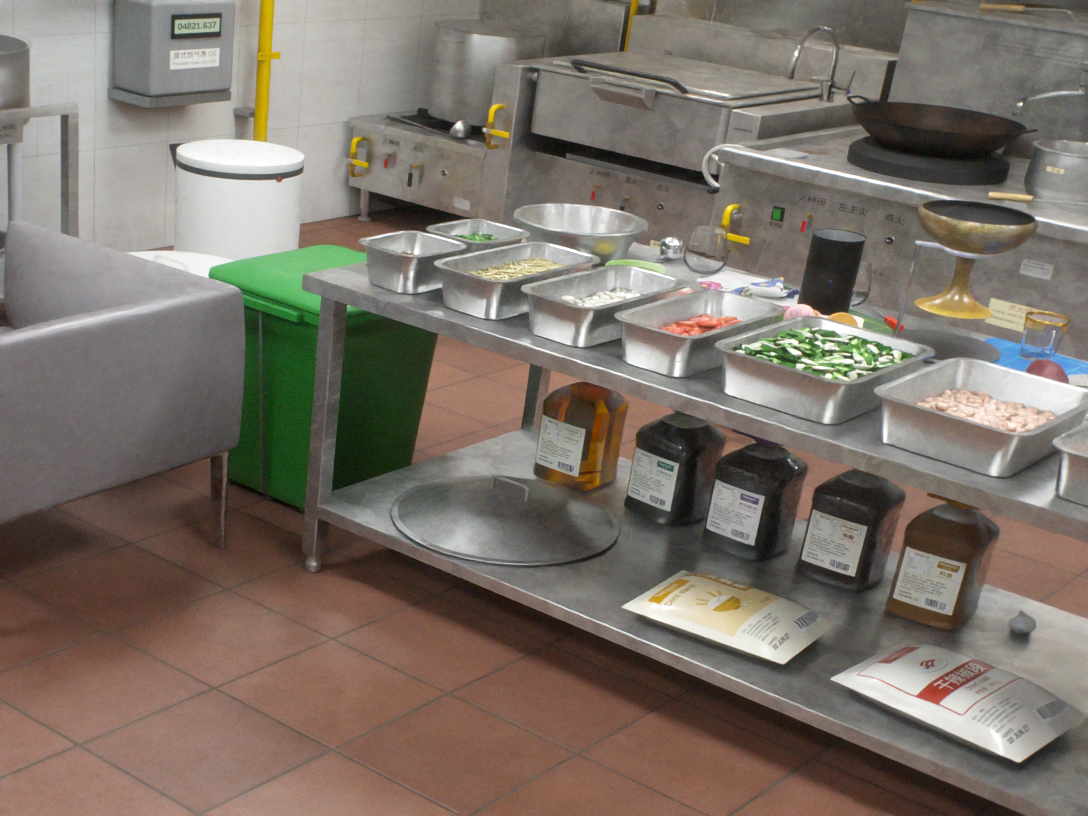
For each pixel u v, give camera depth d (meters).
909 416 2.642
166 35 5.344
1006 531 4.203
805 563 3.417
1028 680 2.968
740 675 3.014
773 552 3.501
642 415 4.765
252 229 4.717
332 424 3.479
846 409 2.751
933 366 2.821
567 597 3.246
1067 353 4.576
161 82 5.403
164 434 3.384
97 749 2.917
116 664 3.196
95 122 5.531
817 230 3.303
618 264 3.566
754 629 3.068
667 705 3.237
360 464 3.912
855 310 3.426
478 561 3.362
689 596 3.159
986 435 2.570
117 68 5.455
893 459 2.634
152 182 5.815
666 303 3.043
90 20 5.357
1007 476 2.600
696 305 3.123
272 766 2.916
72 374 3.128
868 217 4.815
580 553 3.418
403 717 3.108
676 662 3.074
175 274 3.478
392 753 2.989
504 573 3.321
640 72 5.413
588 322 2.991
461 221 3.475
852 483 3.332
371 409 3.847
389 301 3.195
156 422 3.351
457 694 3.205
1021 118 5.424
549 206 3.712
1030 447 2.604
